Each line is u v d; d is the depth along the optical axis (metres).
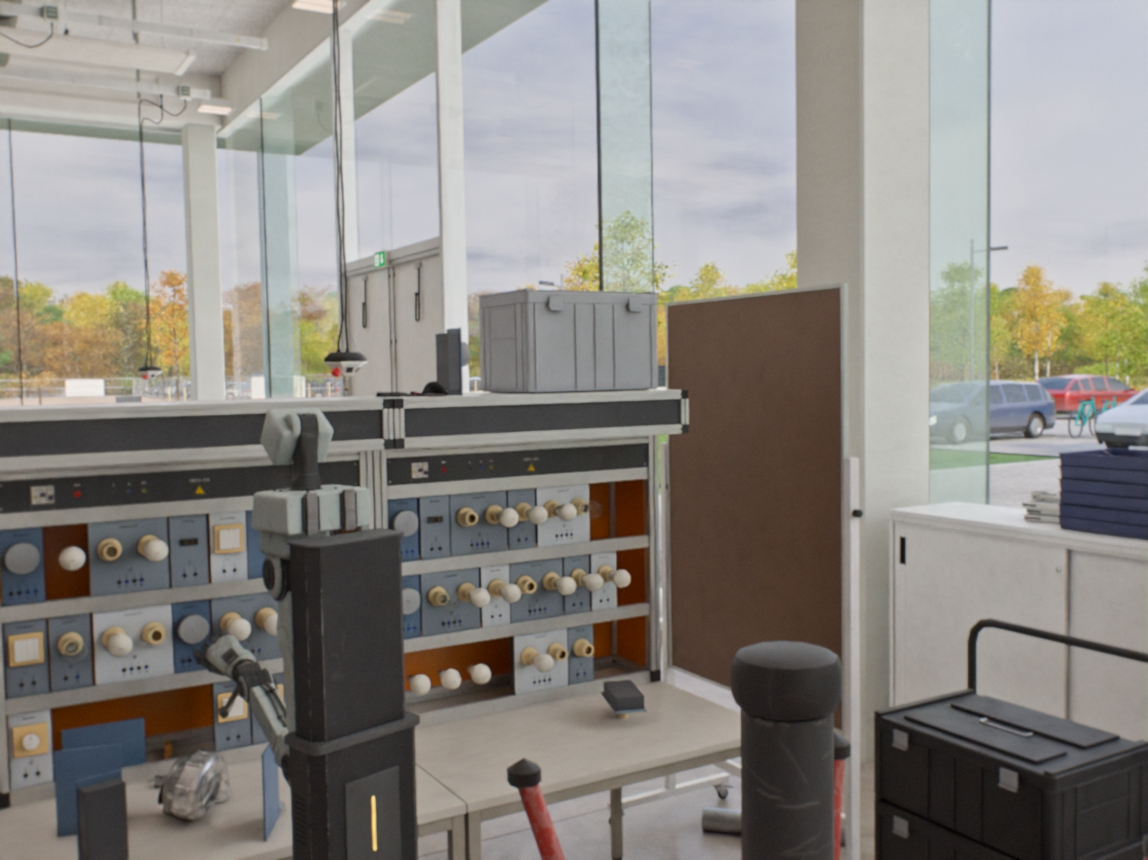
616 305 3.537
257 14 14.511
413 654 3.629
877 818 2.973
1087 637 4.118
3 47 13.214
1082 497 4.128
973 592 4.535
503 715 3.471
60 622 2.848
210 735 3.283
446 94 10.122
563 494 3.614
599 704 3.568
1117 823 2.628
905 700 4.884
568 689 3.644
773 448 3.854
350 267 12.426
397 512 3.304
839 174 4.999
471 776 2.951
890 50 4.938
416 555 3.353
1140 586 3.927
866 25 4.856
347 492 2.241
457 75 10.171
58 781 2.597
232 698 2.616
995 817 2.635
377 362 12.063
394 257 11.241
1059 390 35.268
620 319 3.547
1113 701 4.038
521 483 3.522
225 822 2.674
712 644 4.211
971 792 2.694
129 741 3.020
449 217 10.186
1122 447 22.365
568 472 3.609
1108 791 2.604
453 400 3.181
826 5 5.023
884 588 5.055
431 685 3.666
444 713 3.414
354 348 12.700
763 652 0.372
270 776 2.613
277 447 2.240
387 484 3.285
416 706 3.581
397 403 3.092
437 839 4.301
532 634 3.575
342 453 3.211
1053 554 4.200
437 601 3.339
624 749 3.140
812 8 5.103
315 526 2.188
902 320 5.046
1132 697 3.972
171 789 2.647
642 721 3.388
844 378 3.539
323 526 2.211
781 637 3.861
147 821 2.688
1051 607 4.218
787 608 3.827
